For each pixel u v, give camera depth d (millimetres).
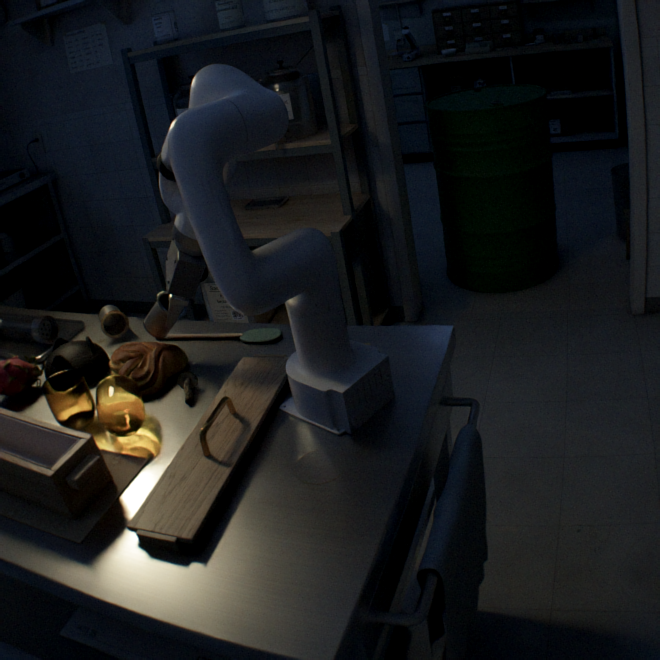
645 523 1433
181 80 2801
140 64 2842
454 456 866
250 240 2408
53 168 3234
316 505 720
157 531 669
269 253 802
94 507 743
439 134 2868
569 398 2067
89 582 611
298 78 2400
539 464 1787
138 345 1098
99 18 2833
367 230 2754
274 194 2840
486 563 1454
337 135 2324
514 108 2669
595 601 1241
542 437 1906
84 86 2989
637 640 1111
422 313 2880
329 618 544
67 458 729
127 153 3031
